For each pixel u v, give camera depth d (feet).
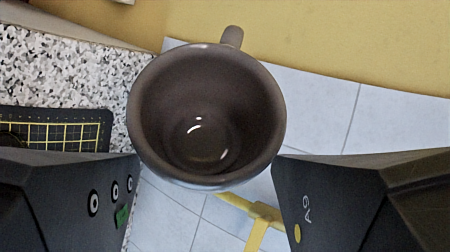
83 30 1.705
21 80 0.905
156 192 1.300
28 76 0.928
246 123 0.451
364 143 0.853
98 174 0.227
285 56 1.147
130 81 1.310
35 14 1.776
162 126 0.454
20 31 0.899
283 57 1.151
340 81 0.969
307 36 1.115
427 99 0.767
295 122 1.023
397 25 0.919
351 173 0.166
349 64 0.990
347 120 0.914
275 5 1.233
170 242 1.163
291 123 1.031
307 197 0.236
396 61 0.891
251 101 0.431
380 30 0.953
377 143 0.826
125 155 0.324
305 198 0.241
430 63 0.813
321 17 1.101
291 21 1.171
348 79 0.978
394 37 0.916
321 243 0.185
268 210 0.876
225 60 0.427
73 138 1.072
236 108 0.472
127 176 0.321
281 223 0.817
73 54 1.078
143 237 1.265
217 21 1.391
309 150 0.959
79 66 1.102
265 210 0.878
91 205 0.194
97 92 1.174
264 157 0.318
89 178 0.205
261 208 0.890
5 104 0.848
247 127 0.447
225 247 1.002
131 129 0.327
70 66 1.070
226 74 0.444
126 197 0.303
